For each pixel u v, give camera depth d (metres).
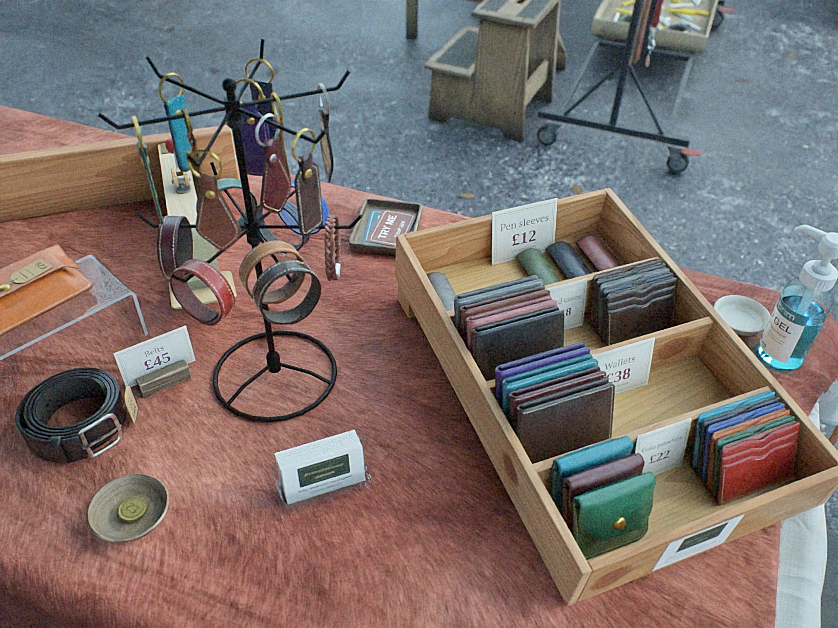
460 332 0.879
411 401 0.911
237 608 0.720
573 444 0.805
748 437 0.785
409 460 0.849
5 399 0.900
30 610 0.751
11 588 0.745
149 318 1.006
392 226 1.153
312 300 0.772
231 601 0.725
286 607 0.722
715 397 0.901
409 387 0.928
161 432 0.870
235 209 1.188
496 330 0.832
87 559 0.753
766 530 0.794
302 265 0.743
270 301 0.785
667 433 0.794
